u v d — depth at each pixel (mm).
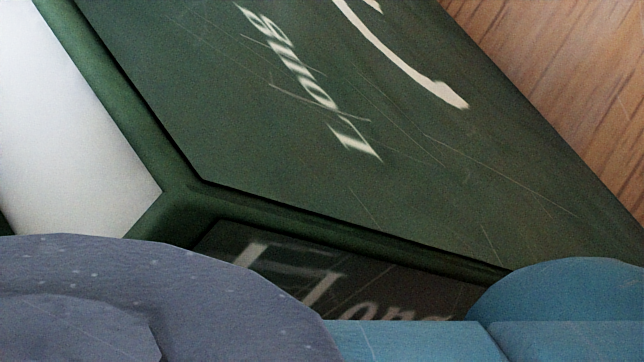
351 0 261
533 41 329
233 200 138
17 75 150
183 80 154
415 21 294
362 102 205
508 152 256
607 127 315
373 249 159
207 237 137
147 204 137
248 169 147
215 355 63
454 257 179
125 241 74
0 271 70
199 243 137
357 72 218
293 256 149
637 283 153
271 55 189
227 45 177
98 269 70
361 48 234
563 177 277
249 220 140
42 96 147
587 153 316
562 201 257
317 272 154
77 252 72
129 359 62
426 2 326
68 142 144
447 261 175
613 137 314
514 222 216
